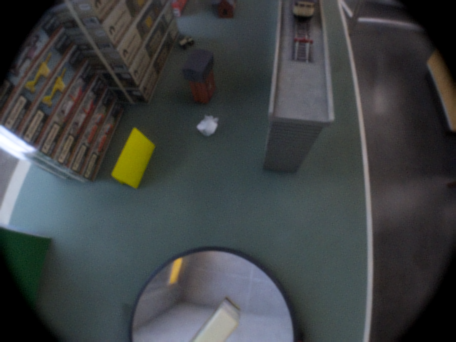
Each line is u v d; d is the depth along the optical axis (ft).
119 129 1.711
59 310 1.196
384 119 3.908
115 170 1.310
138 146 1.467
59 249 1.357
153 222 1.395
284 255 1.264
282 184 1.437
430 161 3.506
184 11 2.322
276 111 0.951
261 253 1.278
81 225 1.417
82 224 1.419
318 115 0.928
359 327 1.071
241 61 1.914
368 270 1.194
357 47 4.735
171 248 1.324
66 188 1.537
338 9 2.188
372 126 3.863
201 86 1.576
